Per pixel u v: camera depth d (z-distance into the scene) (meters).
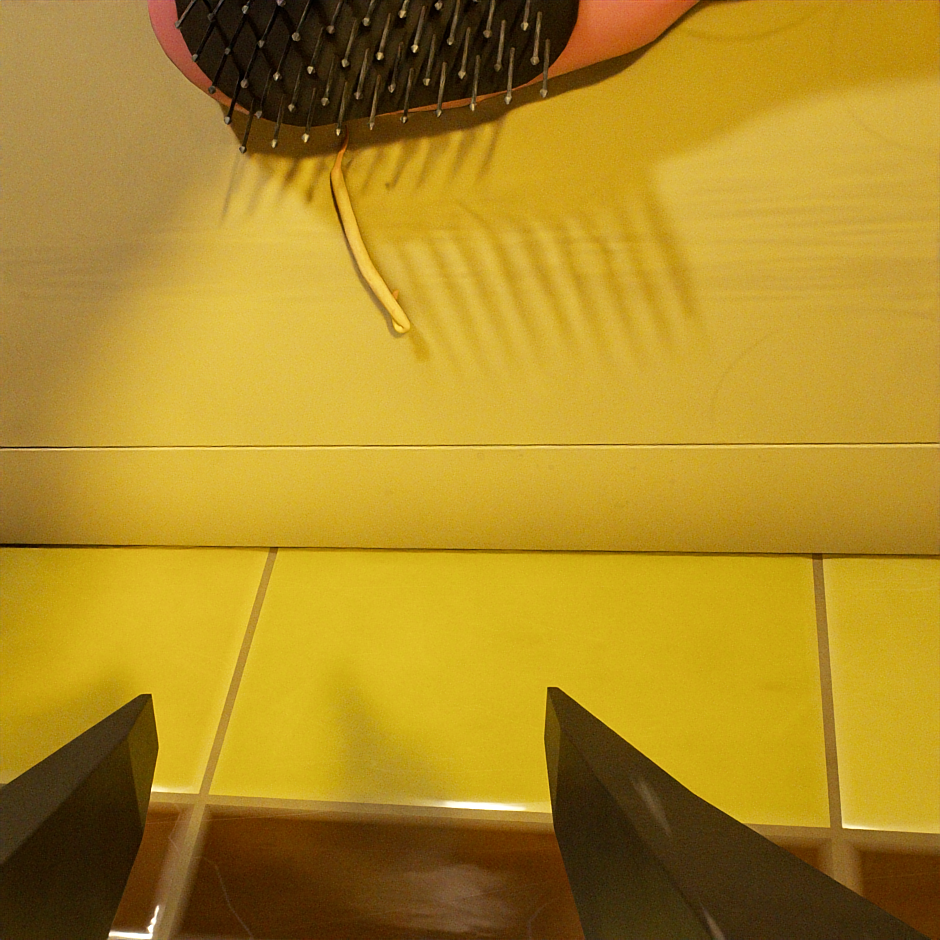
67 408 0.422
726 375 0.372
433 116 0.317
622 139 0.315
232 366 0.396
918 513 0.407
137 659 0.447
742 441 0.392
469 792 0.393
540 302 0.360
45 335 0.397
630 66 0.300
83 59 0.318
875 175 0.314
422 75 0.286
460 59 0.281
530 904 0.366
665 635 0.421
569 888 0.367
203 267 0.366
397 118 0.319
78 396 0.417
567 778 0.164
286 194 0.342
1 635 0.464
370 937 0.367
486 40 0.276
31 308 0.388
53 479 0.454
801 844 0.366
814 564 0.433
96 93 0.325
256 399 0.407
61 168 0.345
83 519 0.470
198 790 0.409
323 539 0.460
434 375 0.388
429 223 0.343
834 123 0.304
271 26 0.270
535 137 0.318
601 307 0.358
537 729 0.404
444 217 0.341
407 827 0.388
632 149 0.317
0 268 0.377
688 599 0.429
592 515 0.429
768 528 0.422
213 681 0.436
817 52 0.291
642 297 0.353
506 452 0.410
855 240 0.329
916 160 0.309
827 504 0.409
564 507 0.428
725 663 0.410
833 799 0.375
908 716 0.388
